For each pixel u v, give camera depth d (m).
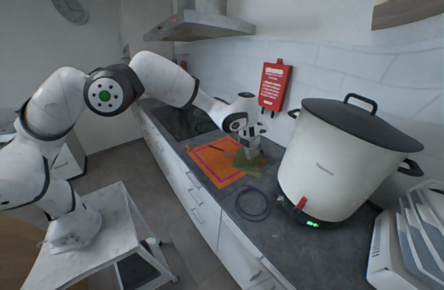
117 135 2.300
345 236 0.420
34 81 1.223
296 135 0.427
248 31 0.735
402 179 0.414
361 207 0.516
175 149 0.846
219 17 0.598
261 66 0.832
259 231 0.464
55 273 0.315
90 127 1.951
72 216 0.361
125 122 2.287
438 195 0.286
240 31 0.713
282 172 0.514
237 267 0.751
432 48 0.300
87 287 0.790
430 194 0.293
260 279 0.556
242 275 0.734
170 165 1.227
